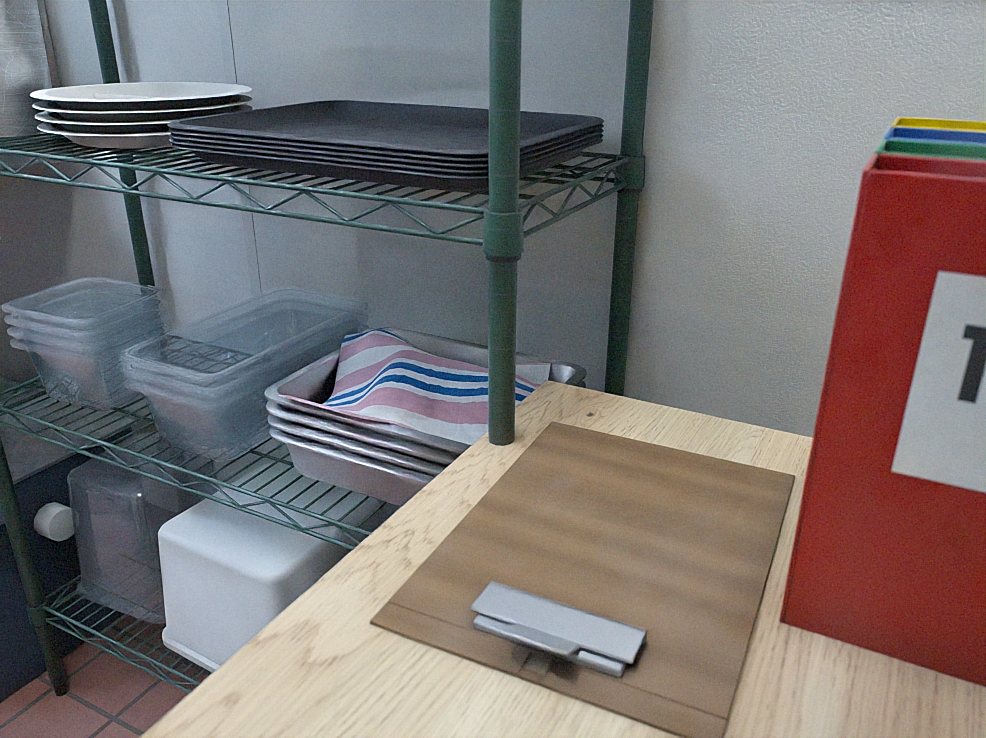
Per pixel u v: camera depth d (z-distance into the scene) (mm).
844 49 824
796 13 833
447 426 926
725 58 880
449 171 704
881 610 503
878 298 439
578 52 953
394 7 1043
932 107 806
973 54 776
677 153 940
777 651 516
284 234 1271
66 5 1316
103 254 1498
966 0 763
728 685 486
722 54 880
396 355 969
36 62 1049
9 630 1402
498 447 756
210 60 1216
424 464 879
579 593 562
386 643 521
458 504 668
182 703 475
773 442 767
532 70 987
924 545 476
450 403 934
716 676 493
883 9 797
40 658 1469
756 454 746
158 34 1246
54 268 1584
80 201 1475
